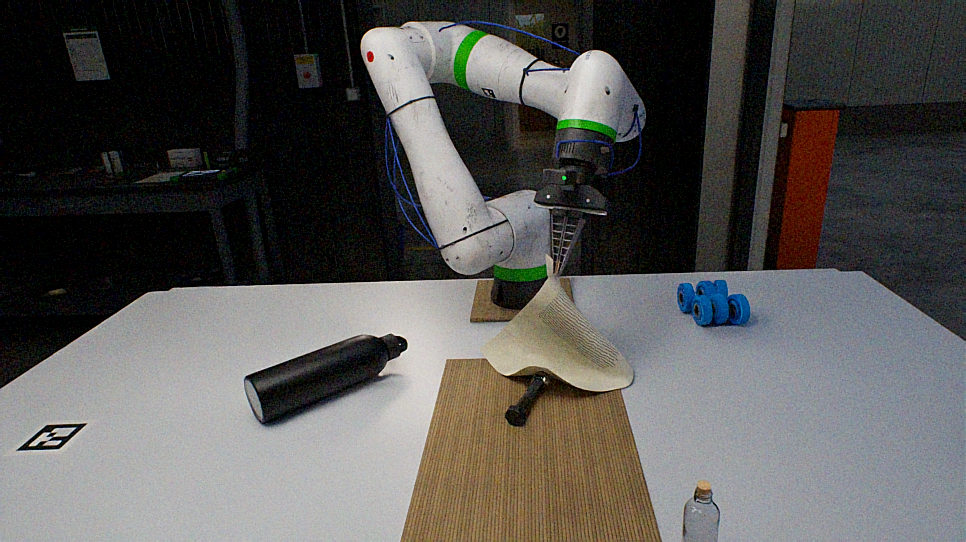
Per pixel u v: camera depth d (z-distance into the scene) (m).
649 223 3.720
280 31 3.444
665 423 0.965
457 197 1.185
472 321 1.353
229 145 3.707
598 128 0.993
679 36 3.321
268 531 0.789
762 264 3.047
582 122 0.994
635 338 1.243
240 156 3.397
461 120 8.982
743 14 2.691
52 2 3.465
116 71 3.586
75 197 3.161
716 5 2.640
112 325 1.442
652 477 0.848
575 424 0.969
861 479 0.823
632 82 3.425
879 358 1.119
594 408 1.008
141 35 3.501
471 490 0.837
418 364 1.187
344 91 3.544
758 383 1.060
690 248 3.762
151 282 3.656
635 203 3.679
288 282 4.025
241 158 3.402
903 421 0.938
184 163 3.554
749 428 0.941
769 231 4.067
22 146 3.795
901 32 8.179
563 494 0.820
